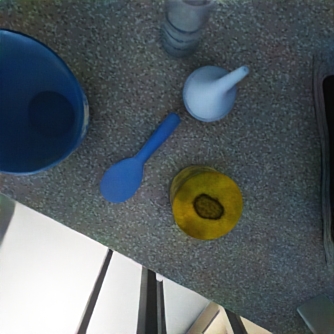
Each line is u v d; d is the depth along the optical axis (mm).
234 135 235
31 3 196
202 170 201
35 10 198
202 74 176
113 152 228
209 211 195
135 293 1288
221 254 262
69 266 1220
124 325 1325
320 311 267
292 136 240
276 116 234
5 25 198
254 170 245
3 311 1240
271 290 279
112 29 205
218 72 173
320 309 268
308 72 228
